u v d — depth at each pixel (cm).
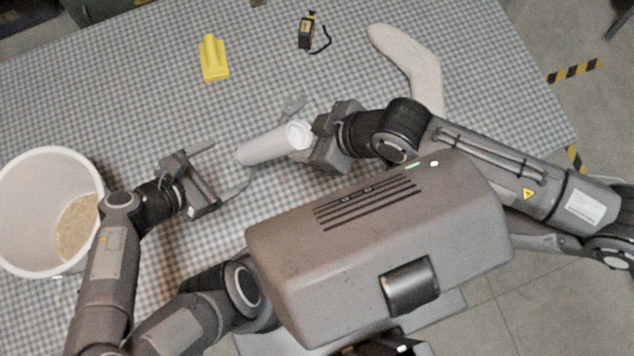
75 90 131.2
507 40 137.8
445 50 136.3
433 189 33.2
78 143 126.8
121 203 70.2
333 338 30.0
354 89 132.3
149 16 138.3
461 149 59.1
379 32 132.7
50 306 114.4
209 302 70.2
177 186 77.9
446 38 137.5
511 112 131.2
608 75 224.0
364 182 37.9
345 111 73.1
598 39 229.8
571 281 195.6
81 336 50.0
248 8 139.3
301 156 78.2
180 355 58.6
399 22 138.7
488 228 31.0
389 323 96.1
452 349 187.6
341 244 30.9
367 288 30.0
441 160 36.3
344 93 131.9
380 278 30.3
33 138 127.0
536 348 187.8
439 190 32.9
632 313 191.8
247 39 136.3
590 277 196.2
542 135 129.5
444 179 33.8
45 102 130.1
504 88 133.3
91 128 128.0
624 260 54.4
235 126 128.7
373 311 30.3
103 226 66.6
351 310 30.0
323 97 131.5
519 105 131.9
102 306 53.9
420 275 30.2
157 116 129.2
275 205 122.8
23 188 104.3
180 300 67.6
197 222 121.3
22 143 126.6
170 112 129.6
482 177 32.9
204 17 138.3
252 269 86.8
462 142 59.9
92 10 157.6
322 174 125.3
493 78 134.1
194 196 79.5
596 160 211.2
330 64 134.4
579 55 226.7
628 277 196.2
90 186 119.1
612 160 211.4
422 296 30.3
